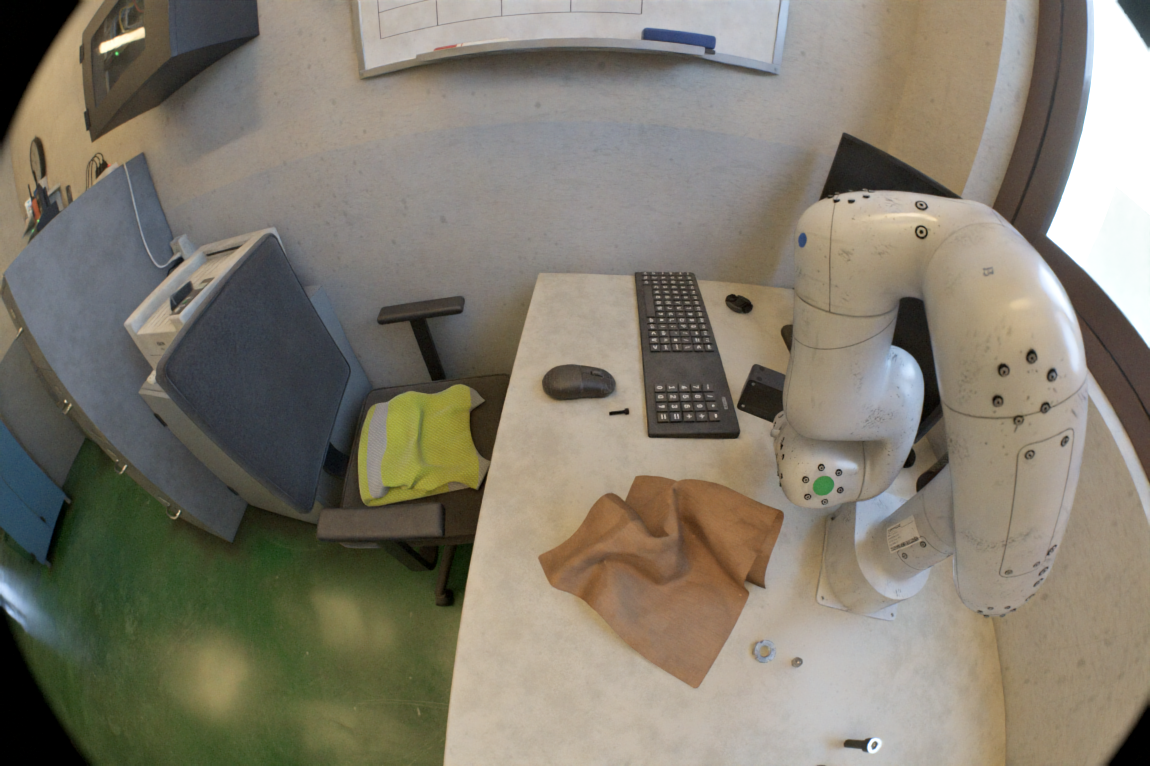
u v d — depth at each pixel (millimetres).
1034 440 85
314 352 703
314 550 1029
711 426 530
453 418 870
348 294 909
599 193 728
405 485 725
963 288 108
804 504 317
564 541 426
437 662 847
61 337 283
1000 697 195
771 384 518
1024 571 105
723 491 397
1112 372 188
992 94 267
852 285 194
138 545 794
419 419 837
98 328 428
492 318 973
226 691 573
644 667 326
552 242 814
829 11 400
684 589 382
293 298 639
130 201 459
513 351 1058
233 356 456
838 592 355
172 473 730
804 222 210
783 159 643
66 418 853
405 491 729
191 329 362
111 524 784
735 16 440
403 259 838
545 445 521
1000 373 91
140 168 456
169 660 533
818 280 210
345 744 601
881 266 179
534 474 489
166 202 595
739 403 567
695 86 557
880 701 260
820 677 299
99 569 587
